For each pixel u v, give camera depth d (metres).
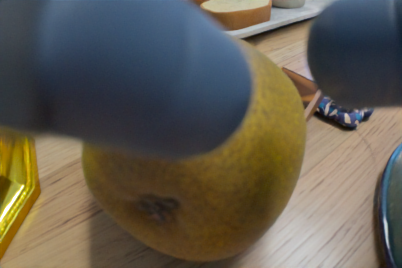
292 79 0.145
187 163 0.052
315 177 0.119
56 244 0.103
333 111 0.141
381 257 0.087
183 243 0.062
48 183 0.129
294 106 0.068
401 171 0.093
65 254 0.100
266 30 0.233
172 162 0.052
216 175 0.053
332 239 0.096
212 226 0.057
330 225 0.101
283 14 0.269
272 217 0.064
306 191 0.114
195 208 0.056
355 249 0.091
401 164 0.097
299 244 0.097
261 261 0.094
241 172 0.054
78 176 0.132
